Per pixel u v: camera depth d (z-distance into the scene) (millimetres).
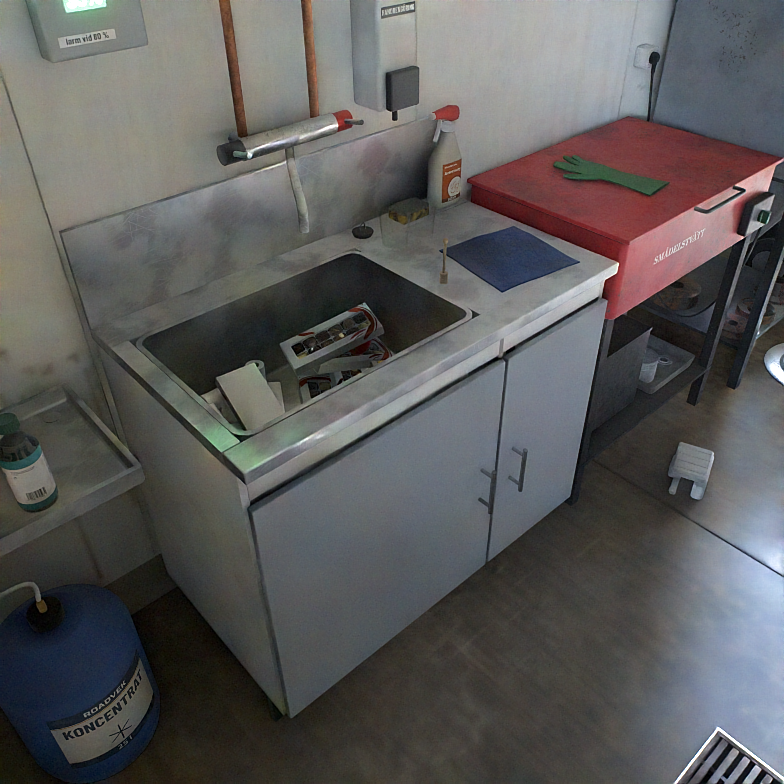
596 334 1863
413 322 1756
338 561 1532
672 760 1720
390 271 1739
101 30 1271
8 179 1326
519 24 2023
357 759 1730
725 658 1925
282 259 1785
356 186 1866
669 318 2943
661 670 1900
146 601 2068
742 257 2376
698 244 2066
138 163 1475
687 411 2718
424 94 1905
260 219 1714
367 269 1807
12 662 1488
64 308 1508
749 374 2891
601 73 2376
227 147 1495
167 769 1717
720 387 2828
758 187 2171
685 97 2480
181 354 1607
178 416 1342
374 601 1713
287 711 1691
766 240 3274
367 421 1418
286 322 1773
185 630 2010
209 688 1876
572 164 2154
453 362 1471
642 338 2301
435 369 1440
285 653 1555
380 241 1859
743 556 2187
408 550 1713
